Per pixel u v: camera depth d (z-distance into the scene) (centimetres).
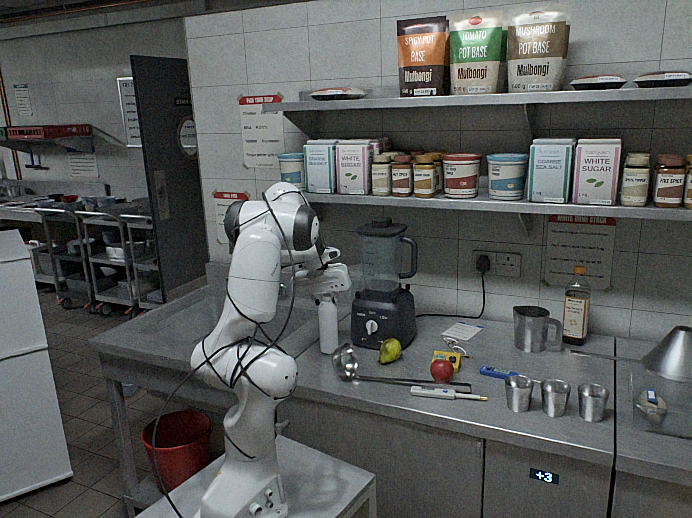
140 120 363.9
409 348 184.1
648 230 176.1
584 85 151.3
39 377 242.2
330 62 208.3
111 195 536.5
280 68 218.1
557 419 140.7
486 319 207.8
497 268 199.9
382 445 156.2
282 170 200.2
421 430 149.2
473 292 207.3
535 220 190.6
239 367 110.4
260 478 117.4
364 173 185.2
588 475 132.7
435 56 166.8
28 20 524.0
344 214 222.6
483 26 159.8
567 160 156.3
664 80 142.6
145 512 122.5
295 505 122.9
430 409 147.4
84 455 281.0
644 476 125.0
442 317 209.2
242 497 114.5
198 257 425.9
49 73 530.1
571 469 134.2
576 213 158.0
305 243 120.5
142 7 462.4
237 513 113.0
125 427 213.4
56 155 555.9
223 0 427.3
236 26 221.8
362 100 177.3
